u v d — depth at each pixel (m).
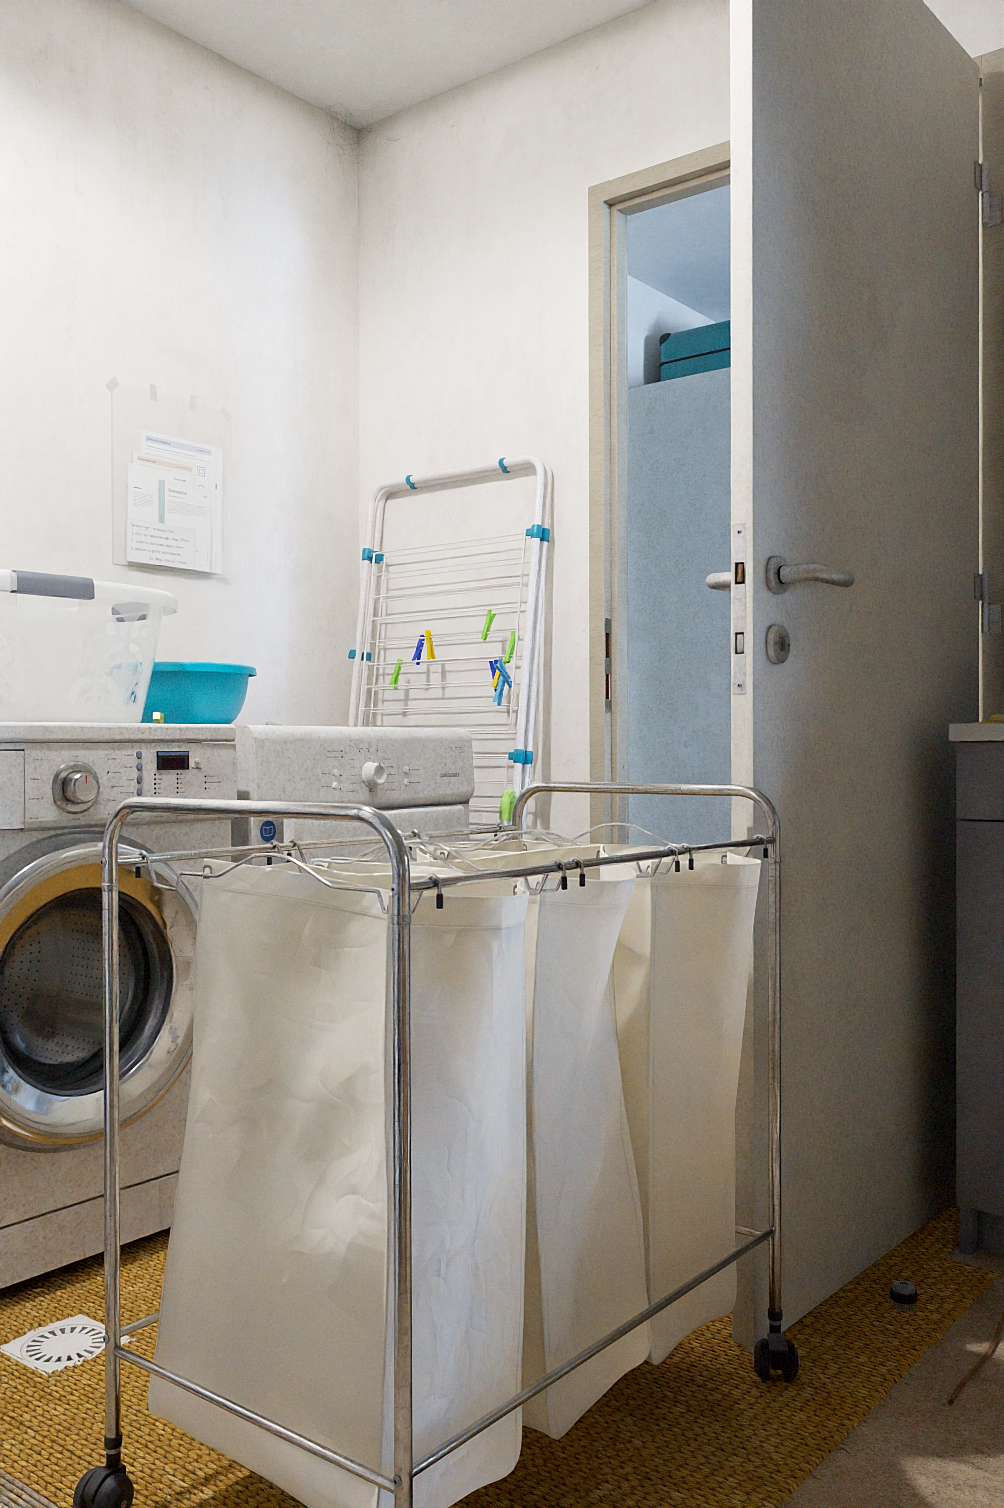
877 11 1.971
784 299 1.738
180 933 2.046
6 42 2.559
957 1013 2.010
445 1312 1.148
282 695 3.143
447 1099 1.128
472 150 3.102
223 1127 1.267
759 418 1.685
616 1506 1.347
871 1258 1.967
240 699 2.519
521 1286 1.270
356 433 3.344
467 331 3.116
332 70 3.053
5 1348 1.718
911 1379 1.626
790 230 1.751
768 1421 1.516
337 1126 1.205
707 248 4.151
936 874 2.168
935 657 2.162
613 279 2.880
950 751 2.216
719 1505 1.348
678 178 2.749
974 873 1.991
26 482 2.596
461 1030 1.131
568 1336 1.338
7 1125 1.801
